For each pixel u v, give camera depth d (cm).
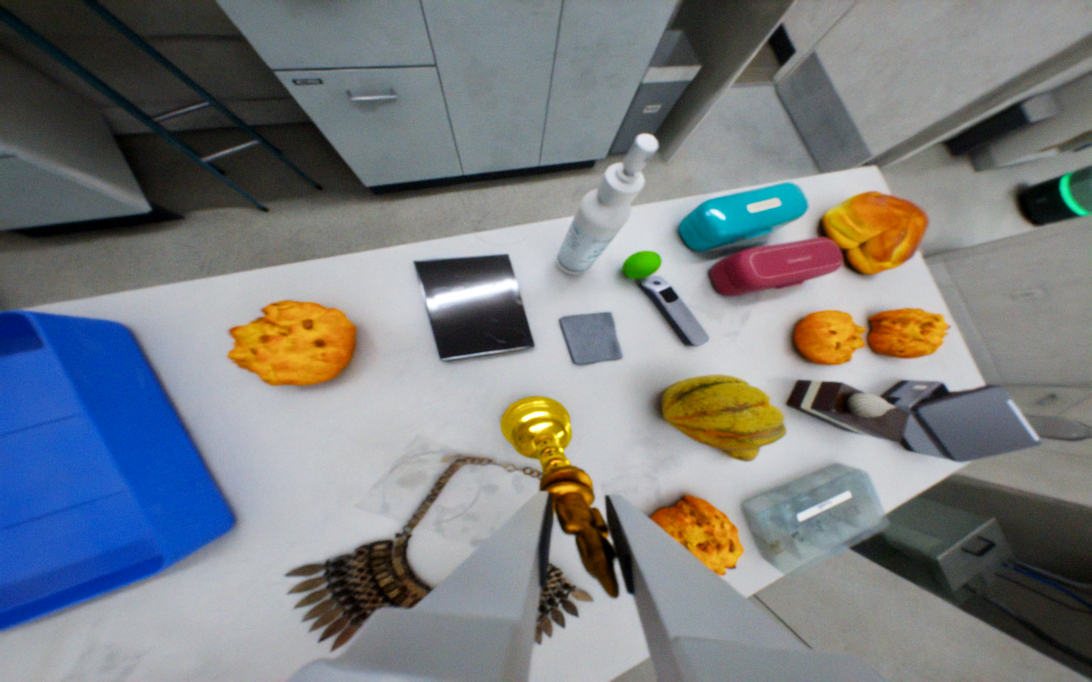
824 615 75.1
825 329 27.0
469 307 22.0
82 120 77.6
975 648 61.4
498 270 22.8
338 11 52.7
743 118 151.8
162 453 16.5
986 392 26.3
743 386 19.1
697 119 114.6
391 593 19.6
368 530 20.1
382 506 20.4
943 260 160.0
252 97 93.2
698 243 26.7
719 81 101.2
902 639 66.1
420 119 78.2
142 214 87.7
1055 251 129.6
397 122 77.2
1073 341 135.9
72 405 17.0
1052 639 76.3
